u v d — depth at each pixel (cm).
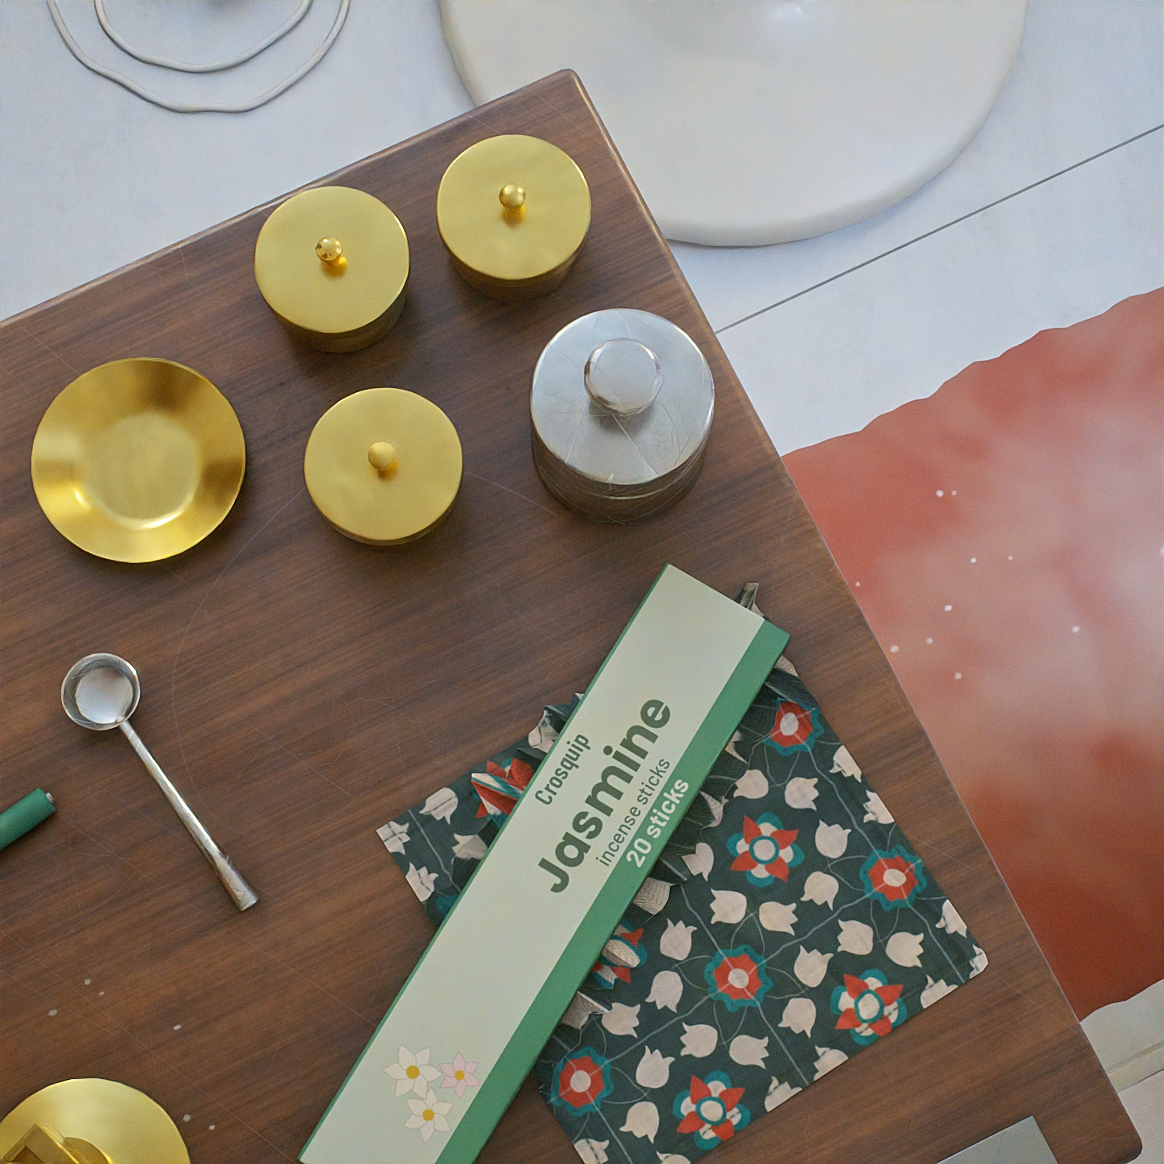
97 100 171.9
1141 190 170.5
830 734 86.5
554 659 87.2
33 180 170.6
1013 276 169.0
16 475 88.7
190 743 86.5
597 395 81.3
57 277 168.9
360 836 85.7
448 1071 82.3
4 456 88.8
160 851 85.6
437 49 172.8
